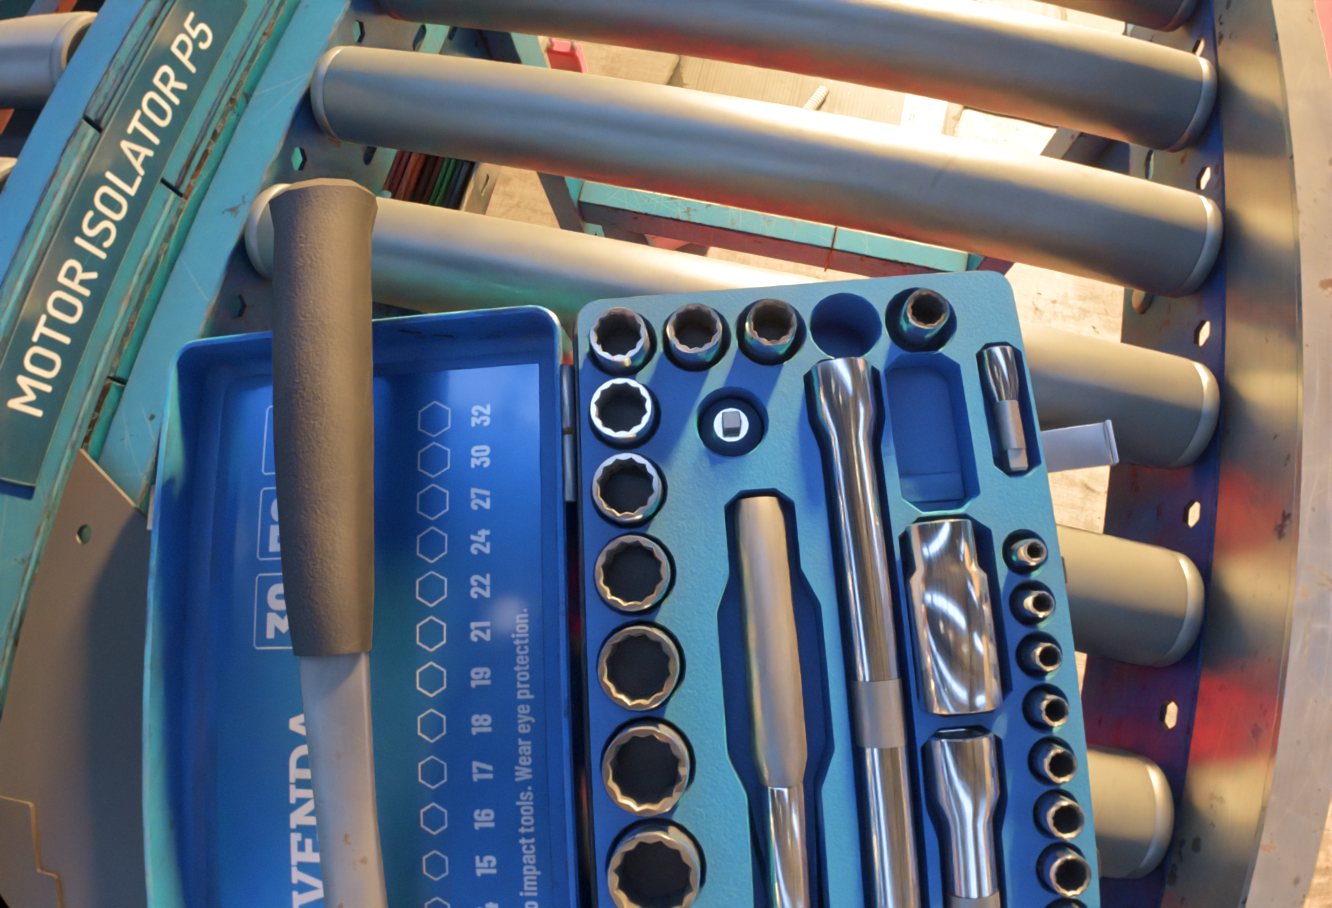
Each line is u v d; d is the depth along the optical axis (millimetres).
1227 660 239
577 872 216
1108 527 352
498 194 1208
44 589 274
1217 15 319
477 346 285
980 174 298
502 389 281
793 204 322
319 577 227
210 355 280
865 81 349
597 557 233
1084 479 1040
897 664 218
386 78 328
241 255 326
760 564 227
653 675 227
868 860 208
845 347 275
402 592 265
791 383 243
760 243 812
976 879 199
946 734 222
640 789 220
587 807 221
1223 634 245
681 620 227
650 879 214
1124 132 331
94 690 263
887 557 238
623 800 206
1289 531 222
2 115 729
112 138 287
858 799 223
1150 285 308
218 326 321
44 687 264
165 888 228
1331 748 200
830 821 210
